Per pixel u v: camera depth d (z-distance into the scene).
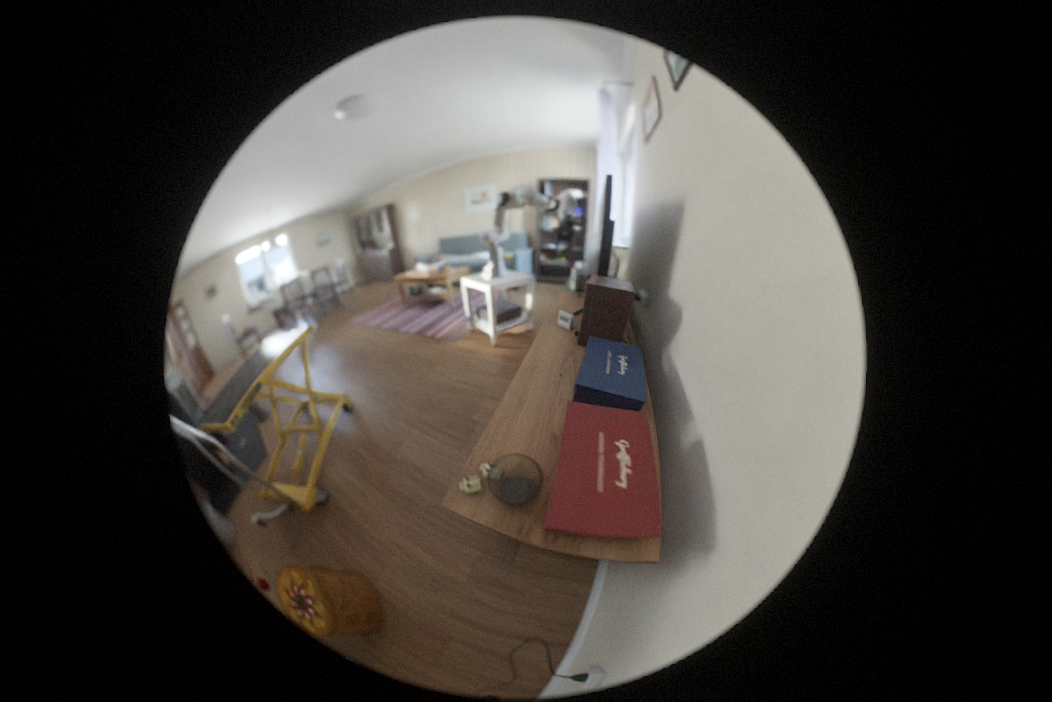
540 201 0.976
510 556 0.506
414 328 1.978
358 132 0.861
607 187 0.471
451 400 1.162
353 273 4.853
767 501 0.082
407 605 0.291
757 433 0.149
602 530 0.186
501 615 0.310
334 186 1.949
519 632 0.249
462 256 3.221
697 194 0.310
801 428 0.072
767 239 0.127
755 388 0.175
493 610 0.326
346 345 1.767
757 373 0.176
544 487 0.312
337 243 3.978
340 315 2.629
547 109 1.080
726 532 0.120
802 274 0.073
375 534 0.507
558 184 2.422
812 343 0.070
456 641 0.197
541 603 0.348
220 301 1.220
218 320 1.257
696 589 0.089
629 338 0.726
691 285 0.420
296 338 0.619
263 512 0.330
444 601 0.337
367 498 0.632
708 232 0.305
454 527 0.591
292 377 1.305
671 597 0.117
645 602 0.157
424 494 0.695
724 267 0.266
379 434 0.932
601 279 0.603
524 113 1.184
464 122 1.300
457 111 1.046
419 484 0.731
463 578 0.425
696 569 0.123
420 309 2.443
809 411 0.065
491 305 1.409
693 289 0.409
